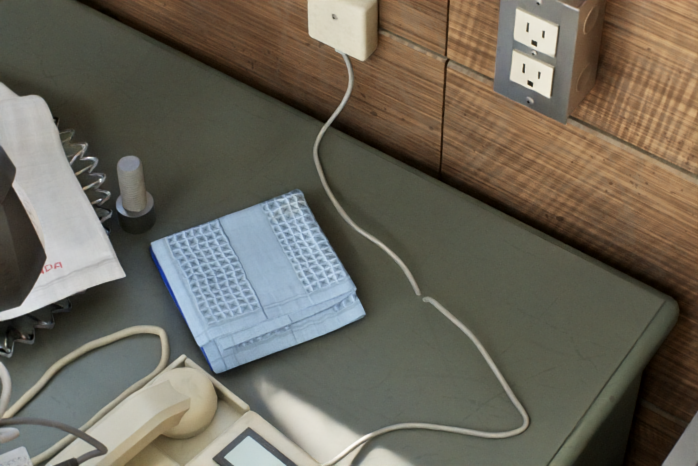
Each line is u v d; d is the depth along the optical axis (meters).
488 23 1.289
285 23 1.436
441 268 1.341
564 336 1.297
